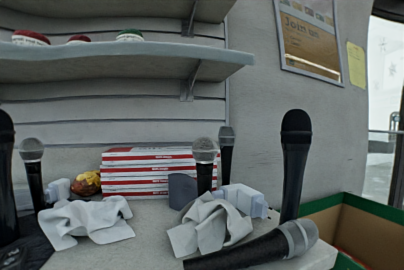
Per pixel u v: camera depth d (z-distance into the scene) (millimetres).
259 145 676
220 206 261
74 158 495
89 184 406
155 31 529
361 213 708
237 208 382
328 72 755
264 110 669
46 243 199
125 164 404
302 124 230
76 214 240
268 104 671
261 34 640
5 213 185
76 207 250
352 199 772
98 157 516
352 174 880
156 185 432
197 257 188
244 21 617
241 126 649
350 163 862
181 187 380
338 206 829
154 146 559
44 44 320
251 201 330
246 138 659
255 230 287
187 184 383
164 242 254
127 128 532
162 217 338
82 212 259
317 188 791
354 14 798
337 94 784
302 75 708
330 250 201
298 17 685
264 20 639
